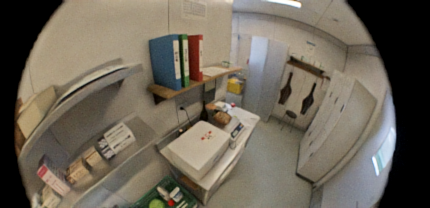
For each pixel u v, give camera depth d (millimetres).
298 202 1164
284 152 1940
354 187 344
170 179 1132
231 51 2618
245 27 1994
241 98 2663
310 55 1441
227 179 1604
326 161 1033
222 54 1162
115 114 576
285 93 2269
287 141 2159
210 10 694
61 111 156
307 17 773
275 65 1788
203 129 959
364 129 424
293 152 1923
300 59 1530
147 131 595
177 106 992
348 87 542
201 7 615
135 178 904
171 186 1194
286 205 1180
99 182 341
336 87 858
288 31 1455
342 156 798
